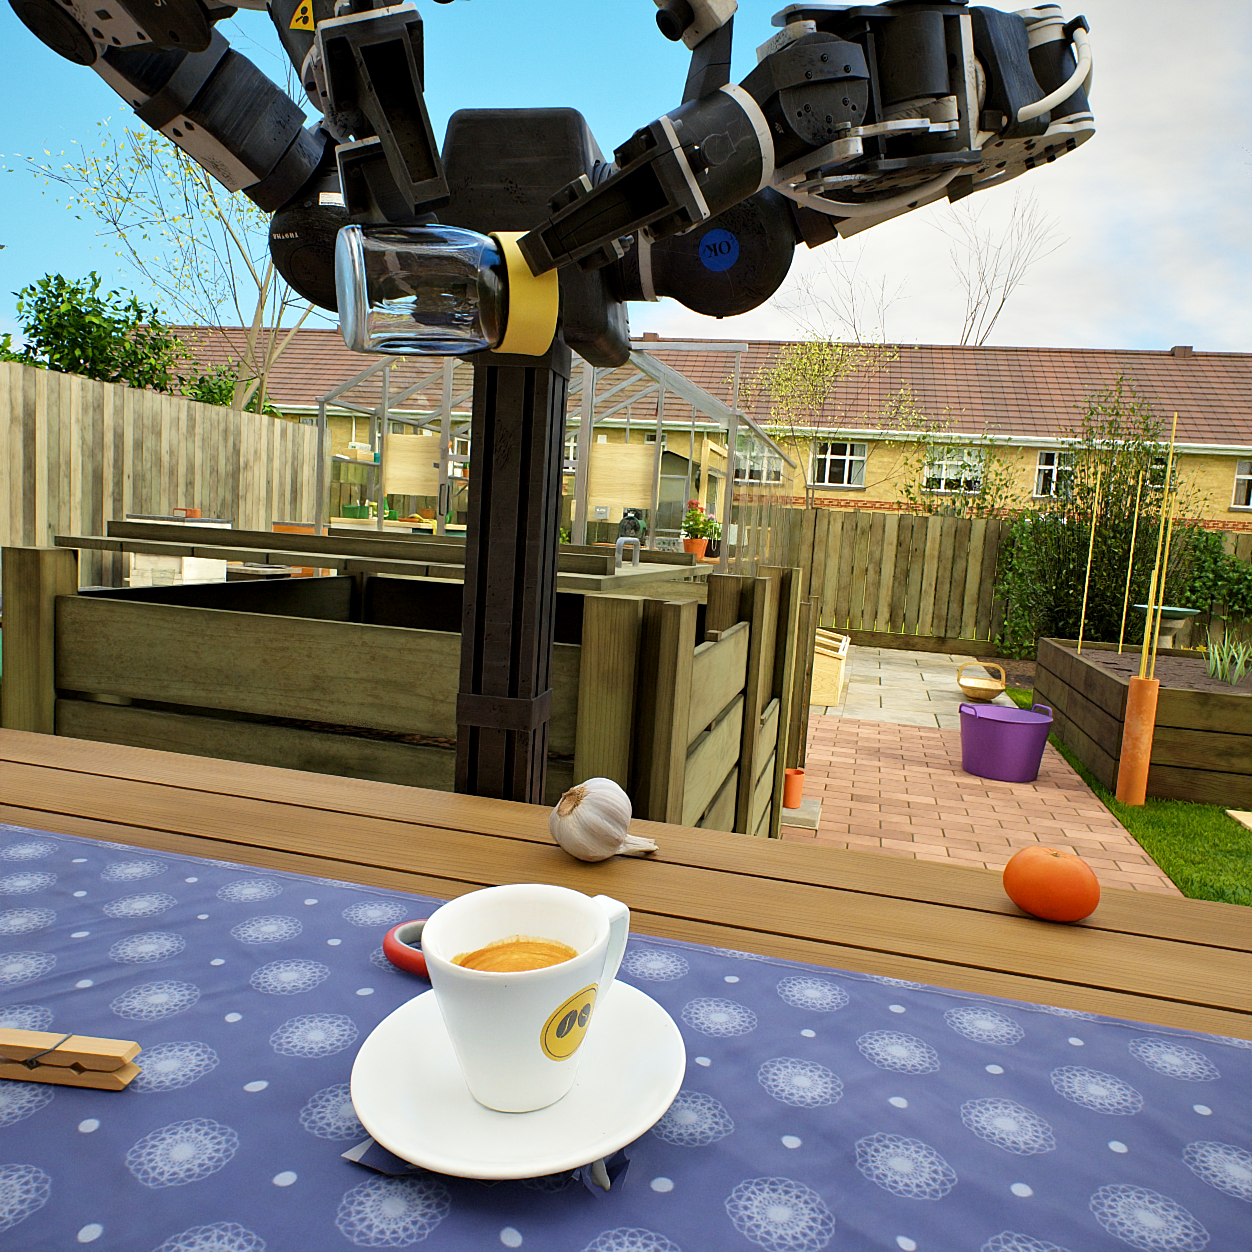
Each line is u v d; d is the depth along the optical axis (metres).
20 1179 0.297
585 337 0.686
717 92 0.486
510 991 0.306
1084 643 5.649
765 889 0.585
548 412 0.725
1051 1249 0.295
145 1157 0.310
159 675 1.381
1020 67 0.571
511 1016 0.310
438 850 0.616
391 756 1.295
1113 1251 0.296
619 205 0.443
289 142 0.693
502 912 0.364
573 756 1.853
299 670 1.321
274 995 0.418
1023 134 0.578
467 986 0.309
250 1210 0.290
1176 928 0.565
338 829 0.644
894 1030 0.423
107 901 0.504
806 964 0.483
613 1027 0.375
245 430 8.822
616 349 0.739
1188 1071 0.405
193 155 0.701
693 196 0.430
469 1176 0.288
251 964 0.445
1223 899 2.722
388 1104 0.328
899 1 0.519
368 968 0.449
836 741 4.558
